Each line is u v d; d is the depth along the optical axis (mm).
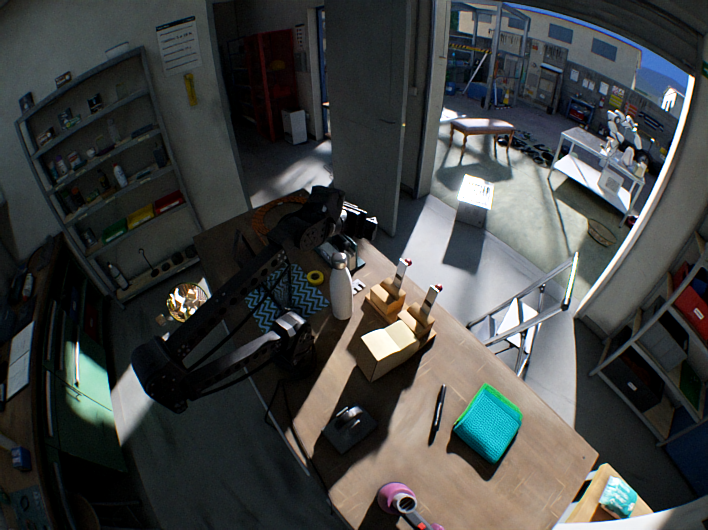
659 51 462
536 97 7336
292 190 3144
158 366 356
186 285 2013
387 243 2474
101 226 1651
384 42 1472
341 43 1799
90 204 1394
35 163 965
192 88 1431
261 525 975
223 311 471
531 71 6906
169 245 2208
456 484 534
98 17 732
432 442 626
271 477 1187
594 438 1119
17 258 1093
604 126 6208
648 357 975
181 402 404
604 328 1598
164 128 1588
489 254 2359
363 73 1797
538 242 2472
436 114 2347
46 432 505
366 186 2498
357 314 928
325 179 3299
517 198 3042
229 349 1757
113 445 980
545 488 469
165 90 1454
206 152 1973
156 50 1214
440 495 518
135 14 920
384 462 596
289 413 687
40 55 550
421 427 658
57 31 545
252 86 4006
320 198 553
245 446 1305
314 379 768
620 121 2120
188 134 1784
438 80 2089
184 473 1126
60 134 963
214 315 441
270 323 901
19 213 995
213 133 1915
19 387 505
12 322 719
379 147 2083
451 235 2543
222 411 1446
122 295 1925
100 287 1877
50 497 284
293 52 3482
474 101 6792
